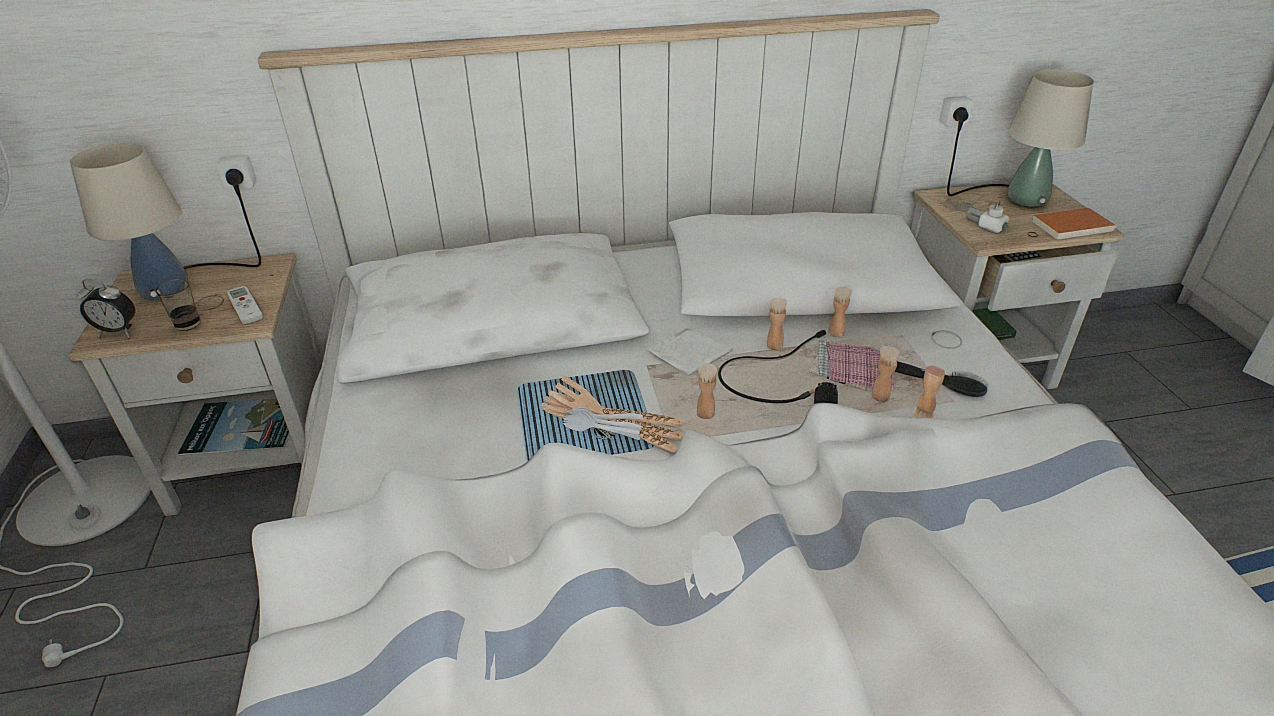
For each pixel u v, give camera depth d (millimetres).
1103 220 2236
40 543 2080
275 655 1232
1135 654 1225
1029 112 2194
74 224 2038
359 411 1696
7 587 1984
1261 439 2361
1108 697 1169
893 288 1903
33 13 1756
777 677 1142
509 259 1976
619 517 1428
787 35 2064
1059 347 2469
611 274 2010
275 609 1294
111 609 1930
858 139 2279
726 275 1939
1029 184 2308
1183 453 2318
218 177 2038
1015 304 2217
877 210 2420
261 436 2206
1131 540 1387
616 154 2164
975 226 2257
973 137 2396
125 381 1904
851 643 1240
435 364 1781
